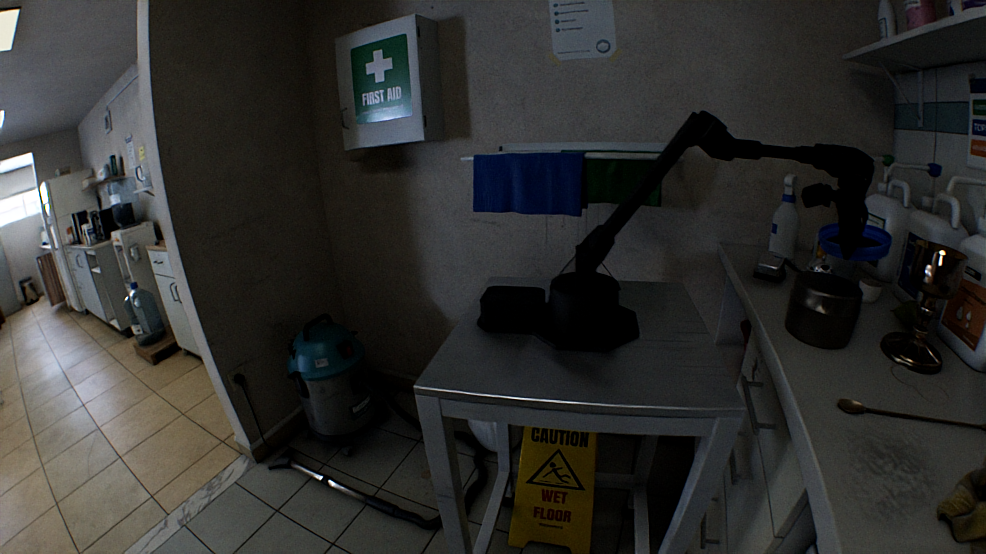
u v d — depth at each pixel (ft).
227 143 4.113
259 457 4.881
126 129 8.207
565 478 3.429
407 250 5.522
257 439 4.895
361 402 5.092
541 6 3.632
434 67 4.223
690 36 3.178
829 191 1.857
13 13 2.258
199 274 4.004
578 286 2.145
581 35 3.605
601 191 3.568
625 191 3.459
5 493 2.962
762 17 2.780
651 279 4.303
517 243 4.817
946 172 1.773
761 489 1.722
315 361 4.604
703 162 3.617
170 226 3.629
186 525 3.647
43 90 5.614
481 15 3.909
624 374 1.841
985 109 1.142
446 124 4.597
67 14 3.378
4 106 4.900
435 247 5.315
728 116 3.335
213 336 4.238
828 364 1.602
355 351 4.997
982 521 0.446
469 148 4.601
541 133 4.200
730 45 3.045
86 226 7.610
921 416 1.046
